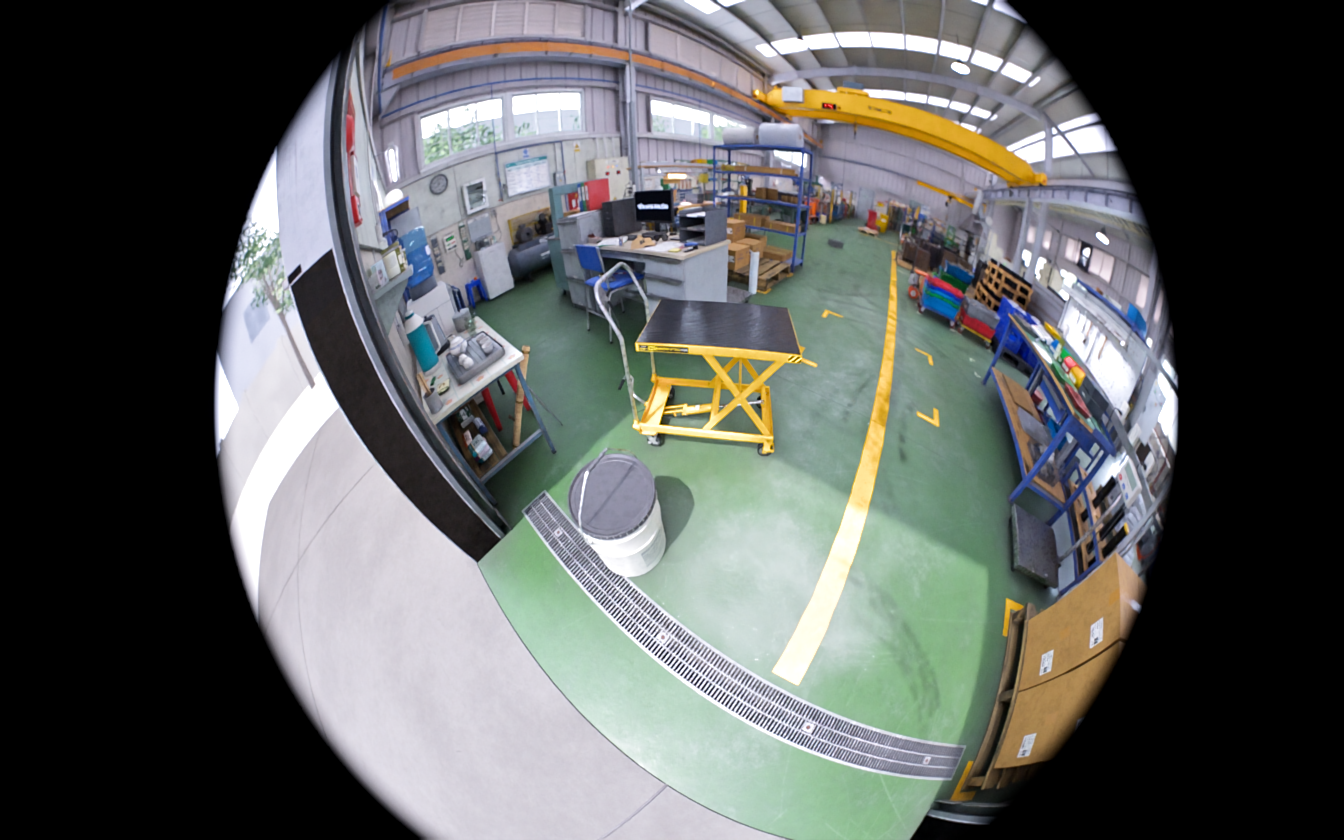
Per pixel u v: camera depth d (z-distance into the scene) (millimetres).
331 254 222
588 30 2434
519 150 3154
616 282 2281
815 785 395
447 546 1065
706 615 978
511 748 445
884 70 4175
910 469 1419
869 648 787
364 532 927
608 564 1039
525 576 1041
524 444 1366
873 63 4258
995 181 6351
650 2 2451
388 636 556
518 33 1559
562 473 1477
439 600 840
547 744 513
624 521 872
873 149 11554
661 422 1758
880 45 3037
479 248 3351
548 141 3462
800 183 3105
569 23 2033
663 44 3727
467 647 724
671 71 4083
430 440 783
